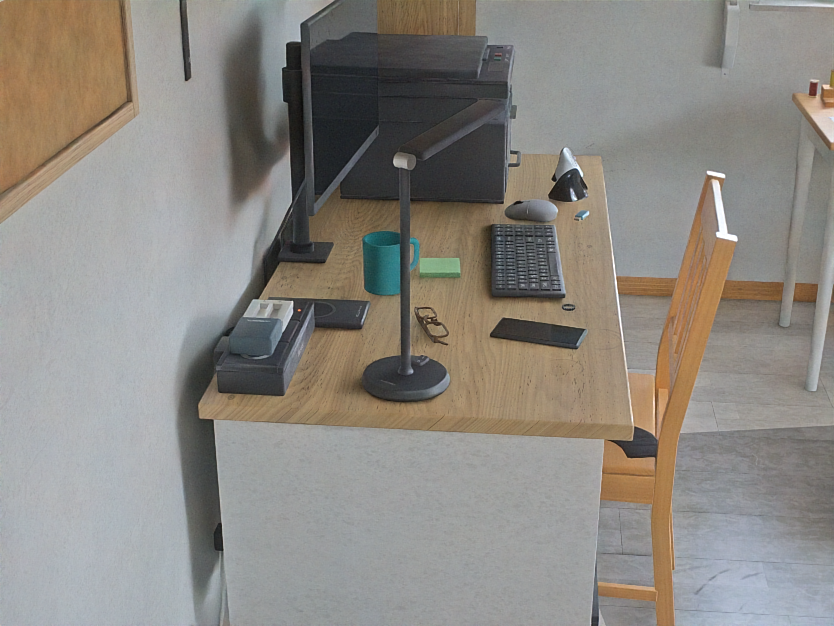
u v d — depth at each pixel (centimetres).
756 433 323.9
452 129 179.0
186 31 179.4
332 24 208.8
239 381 182.7
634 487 219.7
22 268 126.6
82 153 135.6
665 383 250.3
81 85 136.4
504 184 265.0
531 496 182.0
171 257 178.7
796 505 291.1
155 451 174.7
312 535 189.1
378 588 191.7
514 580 188.3
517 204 257.1
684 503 292.4
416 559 188.8
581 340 199.7
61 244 136.9
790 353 369.6
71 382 141.6
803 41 374.6
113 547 158.2
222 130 204.2
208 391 184.7
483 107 186.0
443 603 191.5
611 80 386.0
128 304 160.5
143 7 161.1
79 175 141.4
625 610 254.3
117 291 156.1
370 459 182.6
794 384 350.3
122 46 149.2
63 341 138.6
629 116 389.9
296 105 225.8
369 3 236.7
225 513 189.3
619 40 380.8
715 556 272.0
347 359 195.0
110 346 154.3
